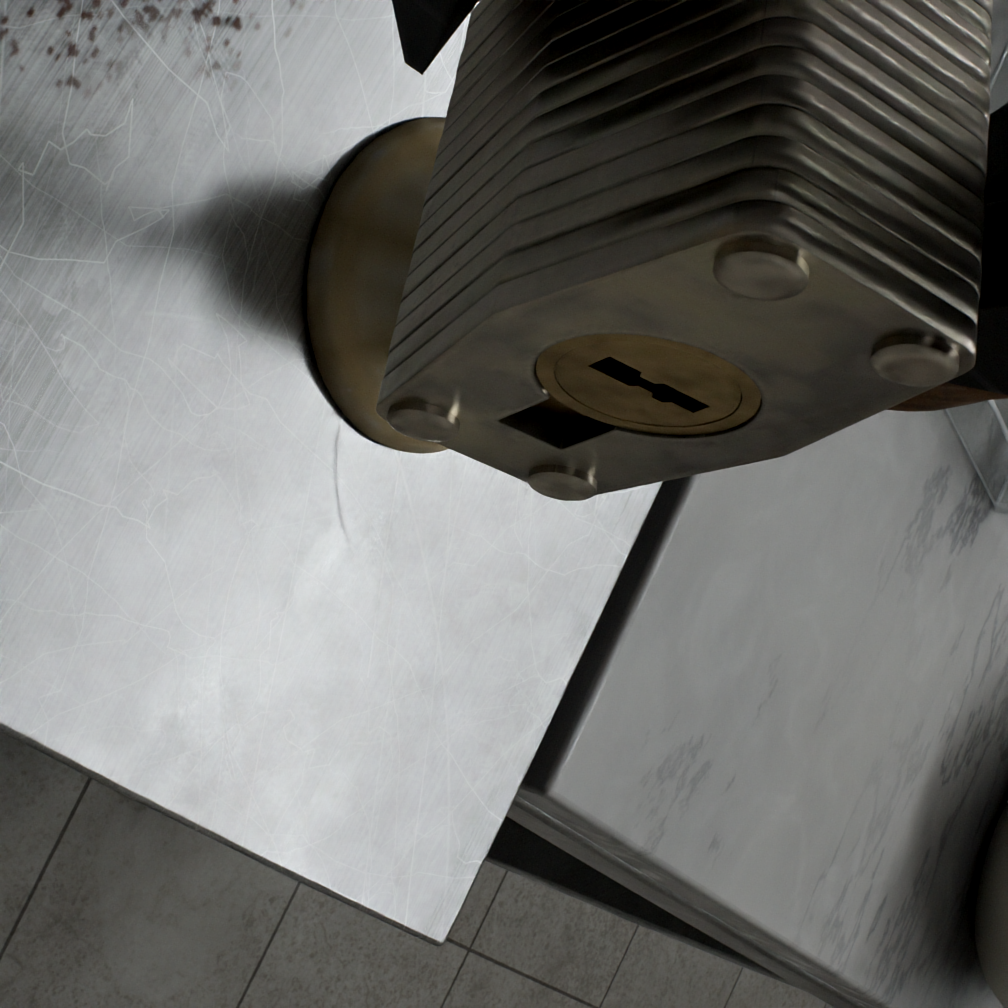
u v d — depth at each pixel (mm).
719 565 509
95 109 326
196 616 366
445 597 423
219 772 377
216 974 1579
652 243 86
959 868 679
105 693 351
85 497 339
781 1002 2400
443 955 1820
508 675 445
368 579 402
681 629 500
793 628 547
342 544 394
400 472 404
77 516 339
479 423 111
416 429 111
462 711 434
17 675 334
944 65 92
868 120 87
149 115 335
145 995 1517
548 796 470
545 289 92
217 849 1556
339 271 370
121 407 342
